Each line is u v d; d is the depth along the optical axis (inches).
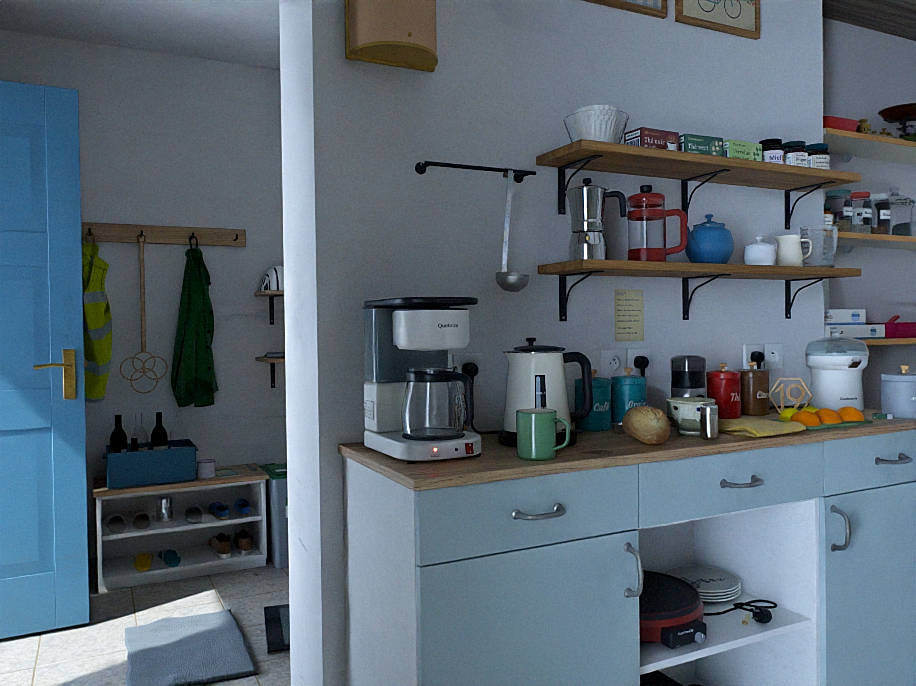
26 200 109.94
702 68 87.47
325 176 66.99
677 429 73.69
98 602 124.56
